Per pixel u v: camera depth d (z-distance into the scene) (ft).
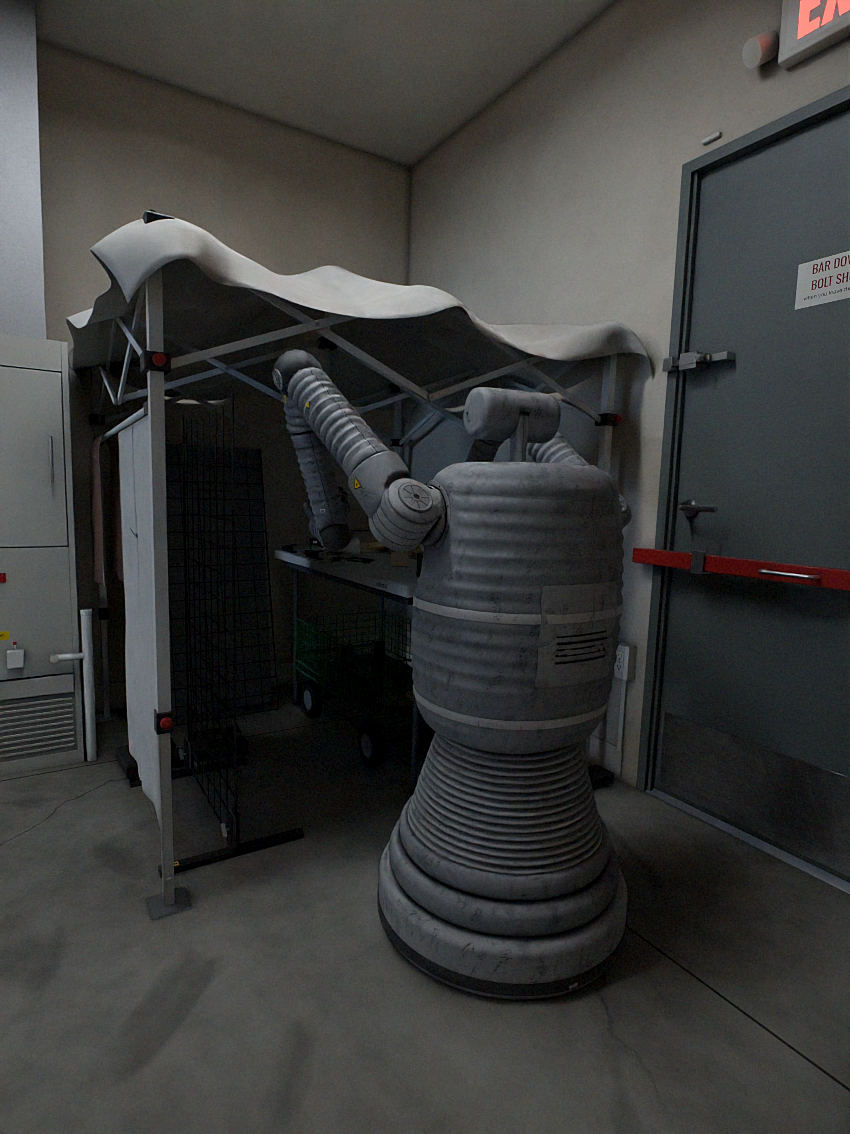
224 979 4.222
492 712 4.106
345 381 9.876
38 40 7.849
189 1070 3.544
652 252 6.747
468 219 9.482
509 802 4.297
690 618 6.666
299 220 9.895
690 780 6.738
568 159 7.713
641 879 5.482
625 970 4.407
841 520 5.373
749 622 6.113
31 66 6.664
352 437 4.251
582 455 7.733
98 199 8.416
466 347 7.500
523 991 4.056
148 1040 3.729
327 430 4.360
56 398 6.889
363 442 4.230
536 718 4.115
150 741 5.400
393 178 10.657
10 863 5.434
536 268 8.279
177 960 4.379
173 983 4.172
